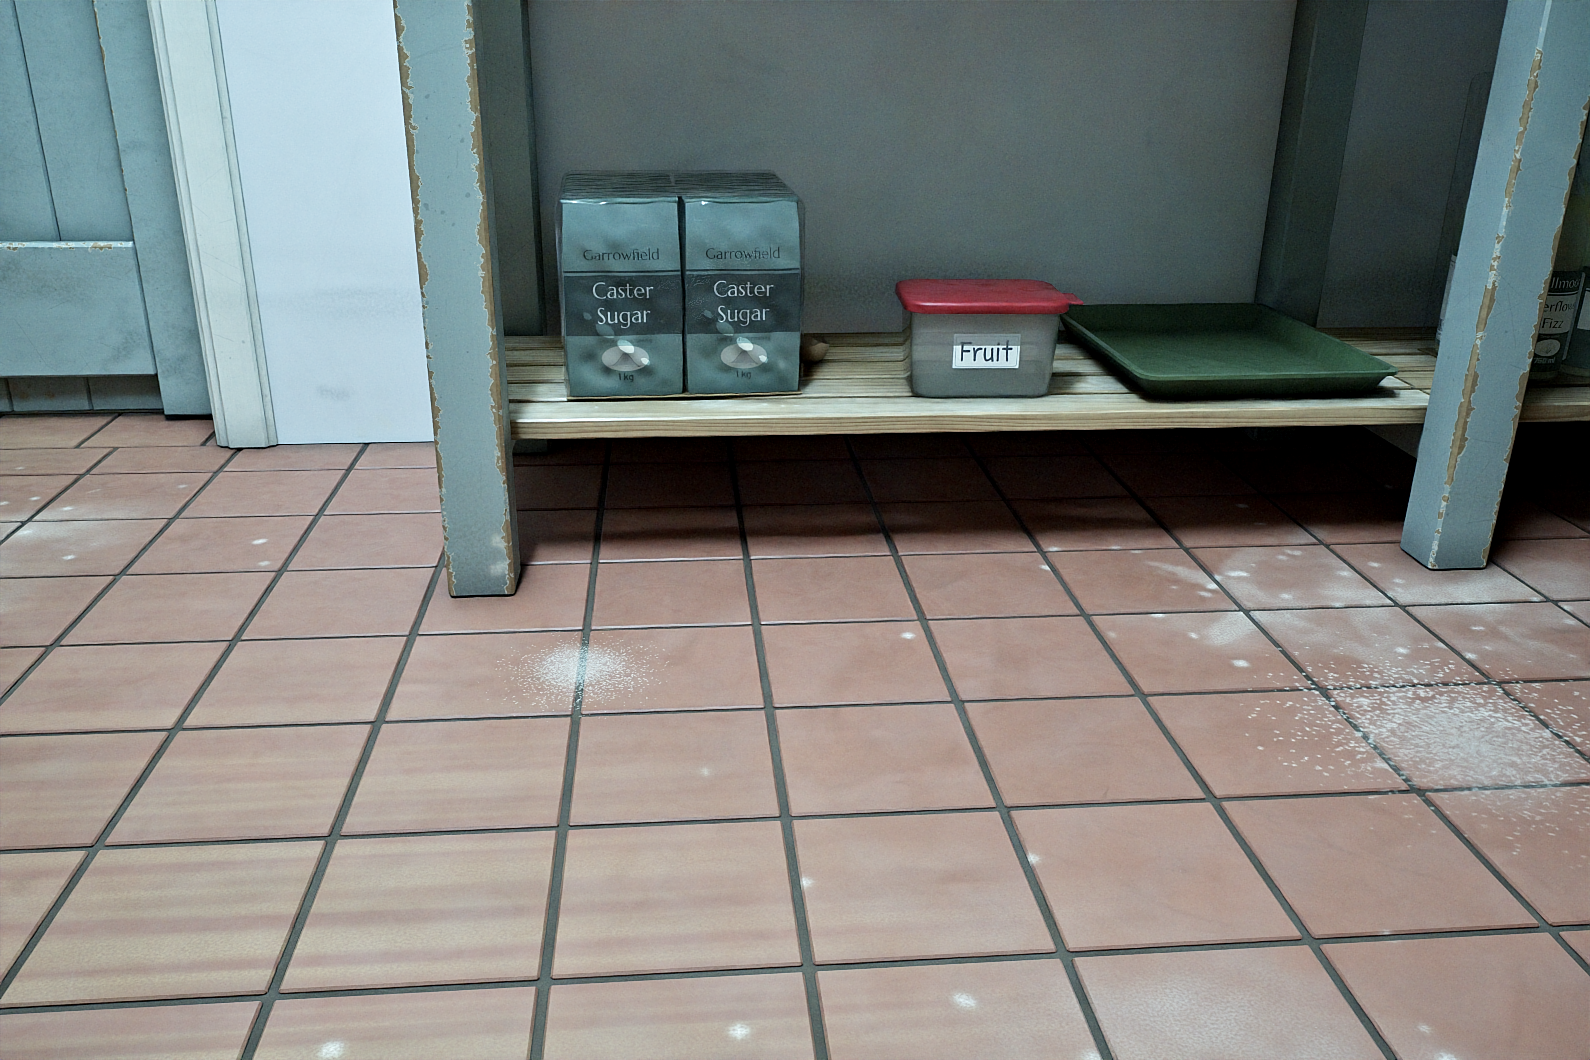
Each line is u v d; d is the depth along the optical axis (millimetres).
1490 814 903
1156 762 960
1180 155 1596
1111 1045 698
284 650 1111
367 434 1634
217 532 1355
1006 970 751
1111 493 1493
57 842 855
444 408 1145
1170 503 1465
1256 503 1468
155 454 1585
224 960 752
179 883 817
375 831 871
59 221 1629
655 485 1502
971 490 1498
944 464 1582
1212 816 897
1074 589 1245
